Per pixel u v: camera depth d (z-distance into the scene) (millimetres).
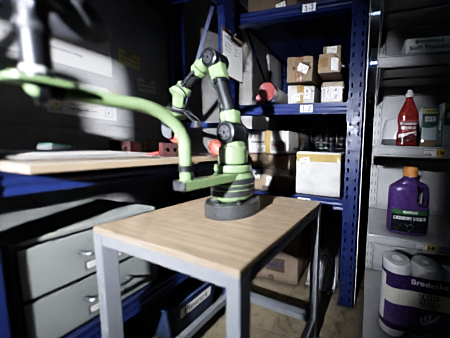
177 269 413
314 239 811
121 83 947
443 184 1031
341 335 911
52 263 490
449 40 682
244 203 614
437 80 932
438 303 695
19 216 596
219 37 982
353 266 1050
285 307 901
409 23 977
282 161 1154
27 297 456
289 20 1061
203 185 492
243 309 372
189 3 1265
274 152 1183
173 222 556
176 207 686
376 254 1158
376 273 1120
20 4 257
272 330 924
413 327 723
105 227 509
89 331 552
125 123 972
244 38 1739
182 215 612
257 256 405
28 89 269
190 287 1038
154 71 1086
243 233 502
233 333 370
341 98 991
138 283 680
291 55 1586
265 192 1159
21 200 692
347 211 1033
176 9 1118
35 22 264
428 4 846
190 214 623
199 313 964
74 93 301
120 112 950
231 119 613
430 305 700
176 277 800
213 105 1503
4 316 417
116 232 484
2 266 444
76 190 821
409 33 1015
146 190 1081
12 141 668
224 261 379
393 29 1034
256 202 645
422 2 836
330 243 1280
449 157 678
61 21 310
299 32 1264
